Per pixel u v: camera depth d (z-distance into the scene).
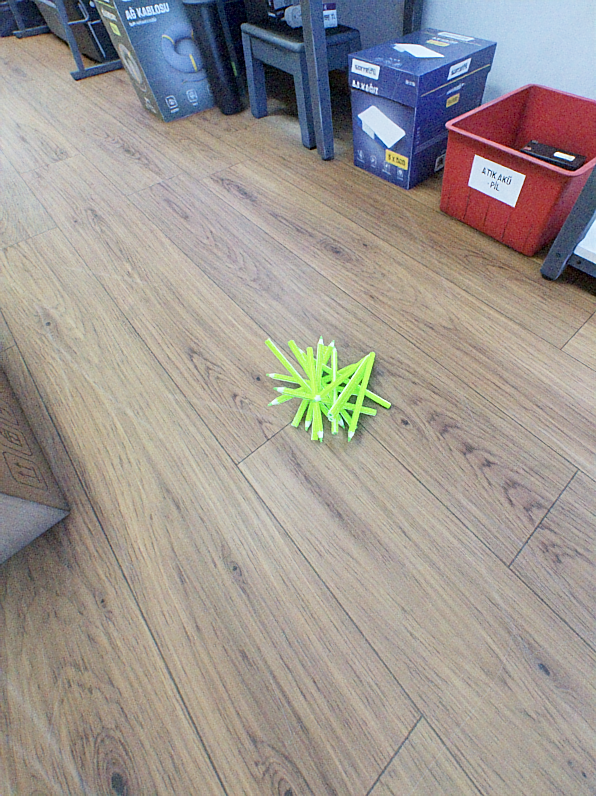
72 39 1.460
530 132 0.933
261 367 0.644
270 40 0.999
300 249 0.836
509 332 0.678
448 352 0.654
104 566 0.466
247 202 0.957
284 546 0.475
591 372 0.622
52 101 1.407
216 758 0.364
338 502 0.506
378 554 0.467
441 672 0.398
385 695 0.388
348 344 0.670
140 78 1.194
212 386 0.623
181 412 0.594
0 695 0.395
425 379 0.621
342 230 0.875
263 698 0.389
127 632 0.425
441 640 0.414
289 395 0.556
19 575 0.462
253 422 0.581
